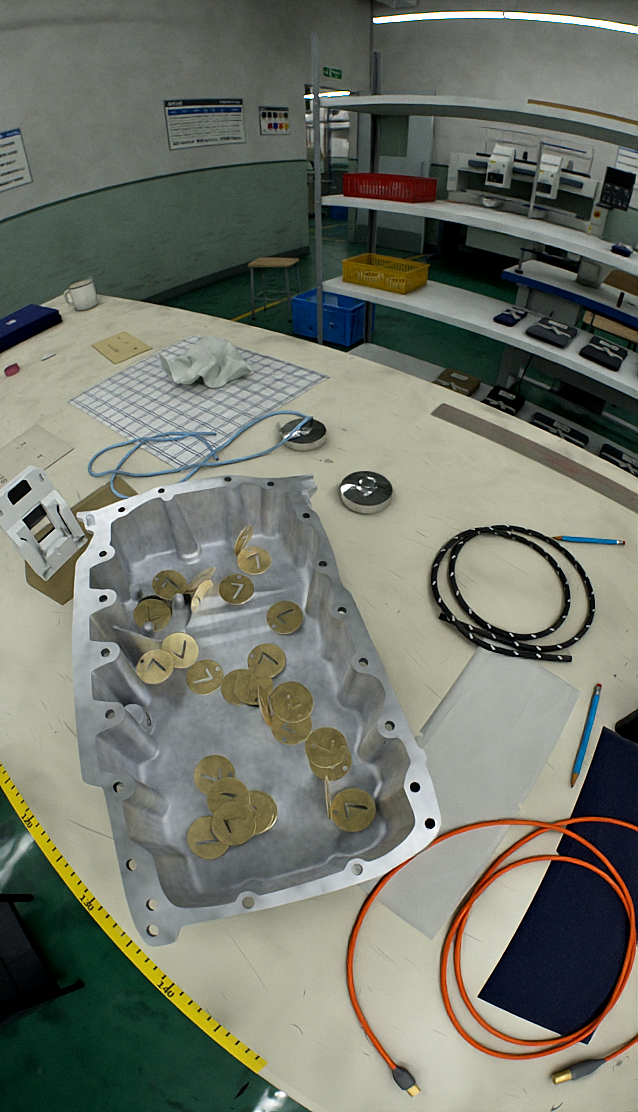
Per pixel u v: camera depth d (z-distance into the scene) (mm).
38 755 357
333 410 708
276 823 324
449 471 605
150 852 234
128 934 262
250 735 374
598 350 1434
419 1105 170
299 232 4328
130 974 754
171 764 355
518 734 369
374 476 574
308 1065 198
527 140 3125
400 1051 203
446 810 330
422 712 390
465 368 2563
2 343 1022
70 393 804
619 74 2029
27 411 773
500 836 311
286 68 2750
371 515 551
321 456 629
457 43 2635
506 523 540
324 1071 194
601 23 1231
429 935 264
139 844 237
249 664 414
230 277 4012
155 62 1999
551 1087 163
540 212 3177
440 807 332
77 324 1101
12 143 1757
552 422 1884
